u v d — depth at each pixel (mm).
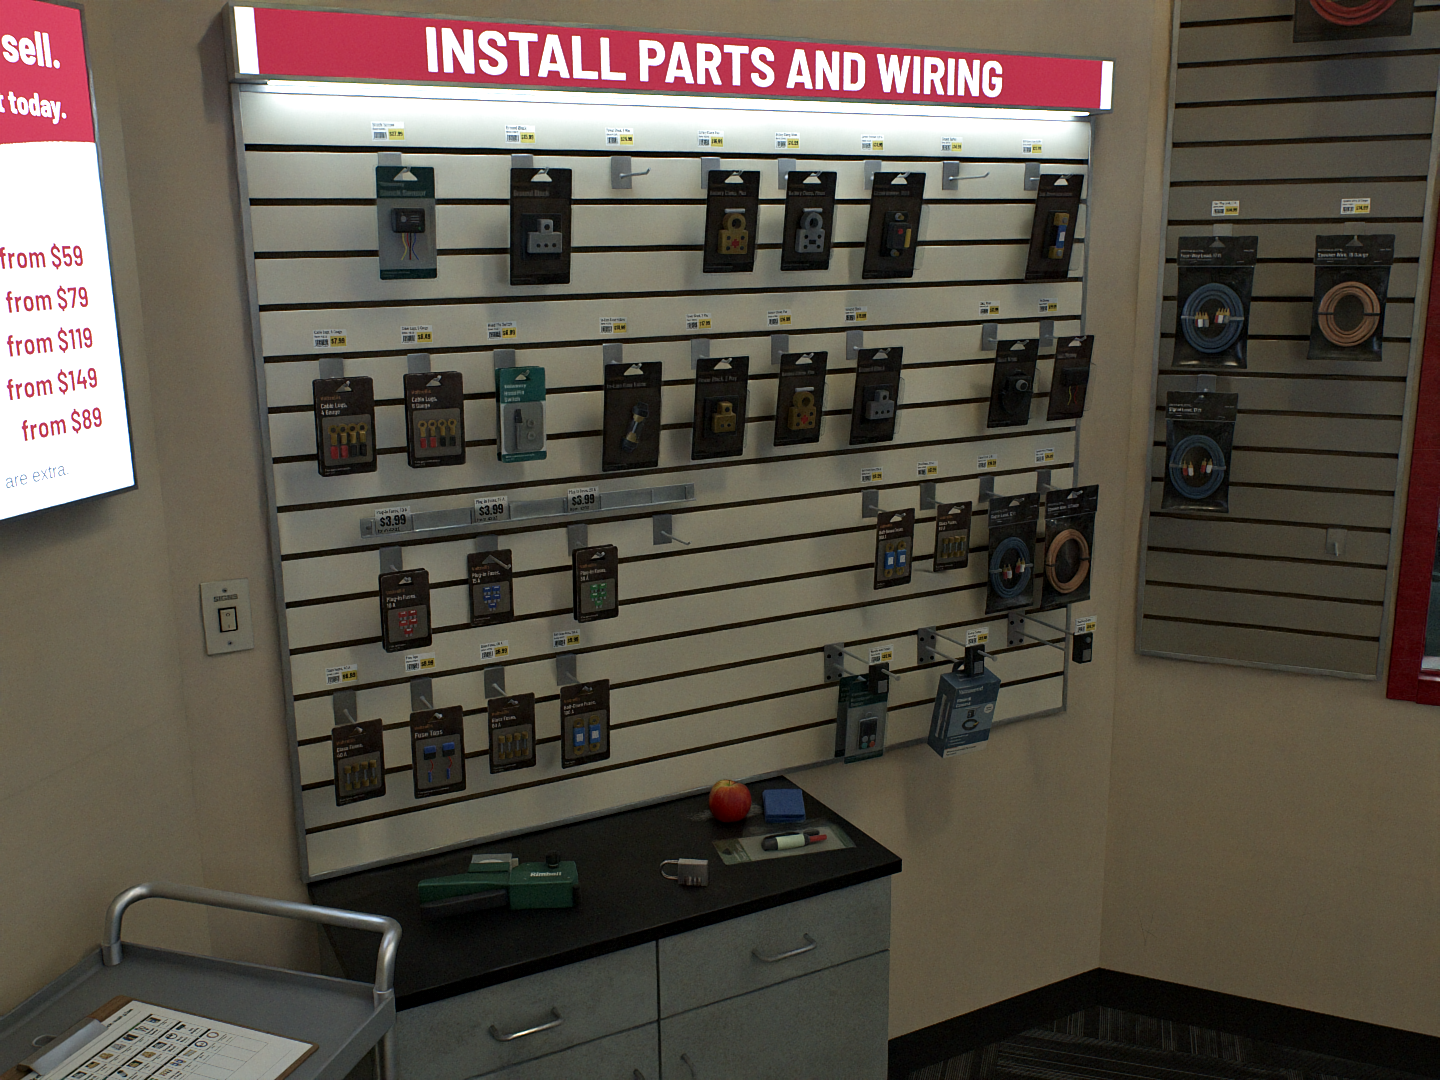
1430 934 2789
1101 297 2714
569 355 2180
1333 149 2541
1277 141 2589
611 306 2197
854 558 2528
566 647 2280
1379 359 2478
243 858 2107
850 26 2325
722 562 2393
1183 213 2673
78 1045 1590
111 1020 1643
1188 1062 2910
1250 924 2940
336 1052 1544
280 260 1942
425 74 1940
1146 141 2690
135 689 1915
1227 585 2790
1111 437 2802
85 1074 1538
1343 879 2838
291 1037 1606
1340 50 2501
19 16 1582
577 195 2133
